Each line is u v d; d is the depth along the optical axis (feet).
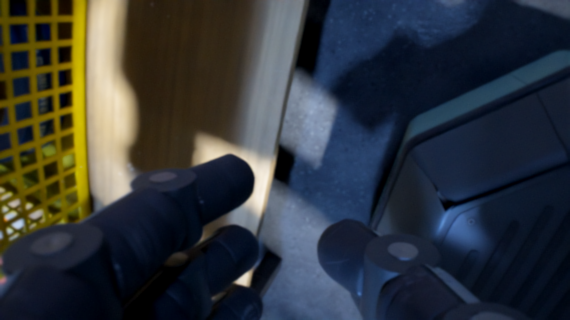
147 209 0.246
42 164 1.584
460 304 0.234
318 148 2.128
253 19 1.356
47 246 0.186
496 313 0.220
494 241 1.097
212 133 1.572
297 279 2.470
